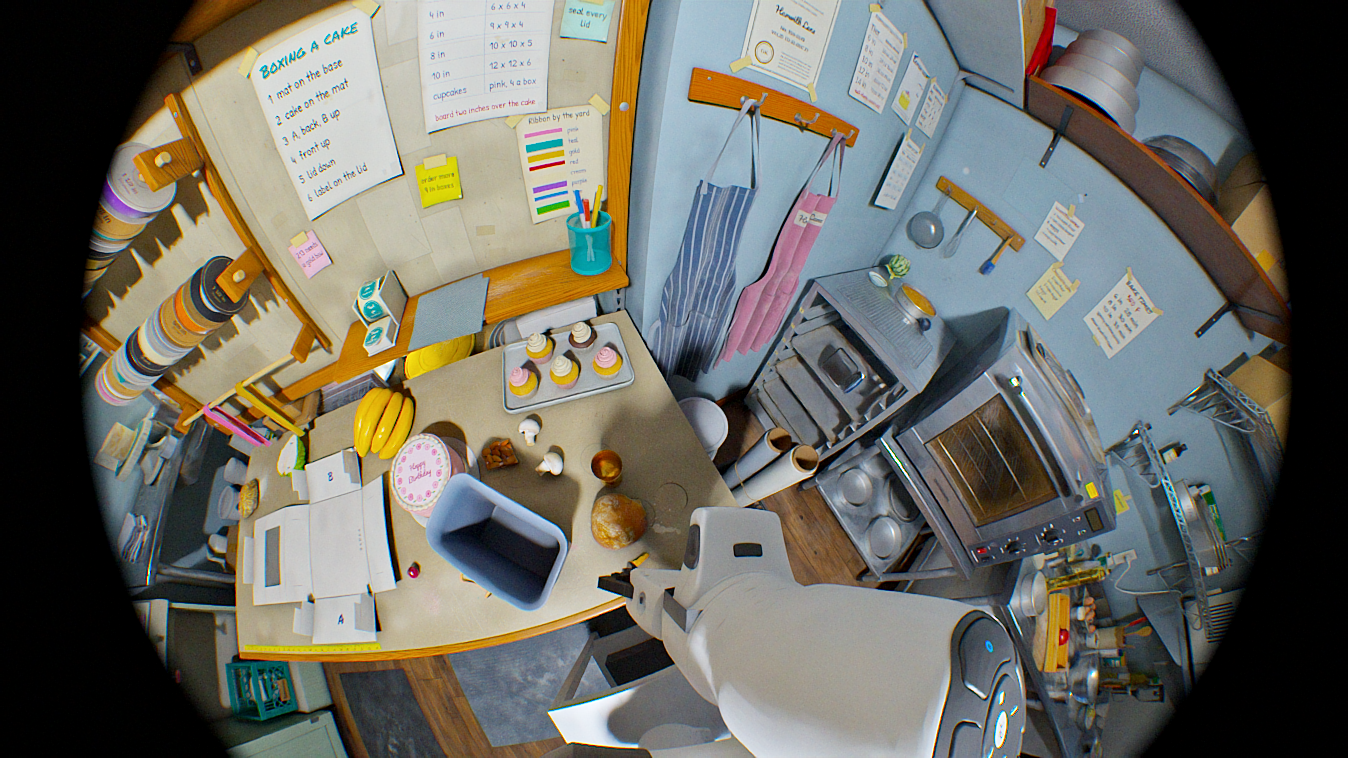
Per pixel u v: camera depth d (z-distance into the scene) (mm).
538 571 348
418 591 248
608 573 376
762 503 1065
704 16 230
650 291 682
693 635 96
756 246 740
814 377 1298
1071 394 305
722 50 290
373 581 211
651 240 565
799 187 628
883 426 1471
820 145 536
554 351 634
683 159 446
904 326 827
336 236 214
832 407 1202
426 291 409
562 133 355
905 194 885
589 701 275
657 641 661
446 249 387
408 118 188
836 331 1250
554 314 713
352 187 190
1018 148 399
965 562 527
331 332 295
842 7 229
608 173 450
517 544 368
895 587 1013
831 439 1092
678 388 1194
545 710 490
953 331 964
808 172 596
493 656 601
